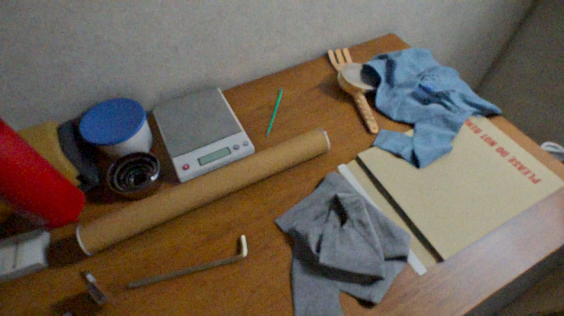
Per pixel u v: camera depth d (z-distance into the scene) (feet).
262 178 1.896
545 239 1.737
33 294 1.582
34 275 1.638
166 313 1.526
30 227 1.799
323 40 2.614
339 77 2.418
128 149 1.955
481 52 4.120
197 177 1.824
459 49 3.790
